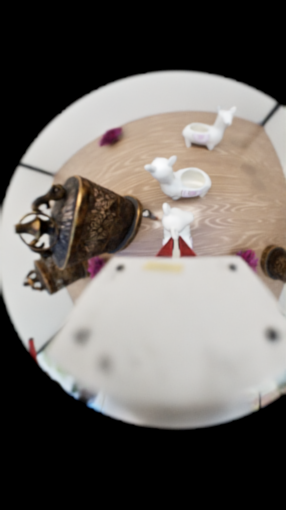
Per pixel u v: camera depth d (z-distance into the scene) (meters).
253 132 0.176
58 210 0.073
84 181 0.085
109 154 0.245
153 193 0.287
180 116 0.189
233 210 0.285
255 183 0.253
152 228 0.310
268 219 0.279
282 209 0.261
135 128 0.211
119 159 0.254
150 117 0.191
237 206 0.281
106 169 0.263
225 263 0.065
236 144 0.216
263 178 0.242
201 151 0.242
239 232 0.299
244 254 0.280
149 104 0.124
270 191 0.251
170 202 0.291
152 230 0.312
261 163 0.225
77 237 0.104
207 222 0.299
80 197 0.082
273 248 0.270
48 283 0.139
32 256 0.192
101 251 0.211
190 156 0.250
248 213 0.283
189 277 0.054
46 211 0.274
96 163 0.253
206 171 0.261
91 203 0.105
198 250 0.318
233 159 0.239
